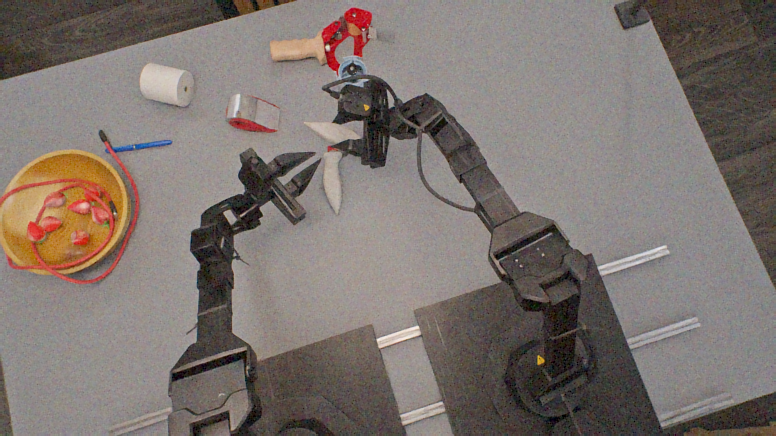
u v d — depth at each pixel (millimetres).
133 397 1005
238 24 1161
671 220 1079
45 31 1980
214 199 1083
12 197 1014
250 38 1155
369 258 1060
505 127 1117
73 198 1066
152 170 1094
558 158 1104
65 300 1041
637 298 1047
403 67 1143
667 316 1040
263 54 1148
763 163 1892
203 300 715
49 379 1011
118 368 1016
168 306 1039
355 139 941
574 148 1108
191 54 1147
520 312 1014
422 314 1013
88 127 1112
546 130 1116
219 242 765
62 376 1012
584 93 1133
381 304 1042
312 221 1075
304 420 951
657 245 1068
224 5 1435
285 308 1039
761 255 1826
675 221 1078
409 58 1148
